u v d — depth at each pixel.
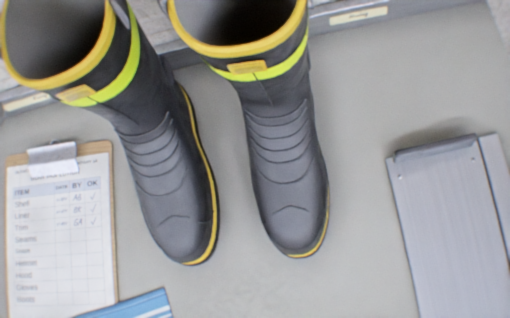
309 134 0.734
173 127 0.754
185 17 0.532
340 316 0.779
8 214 0.915
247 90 0.627
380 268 0.786
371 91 0.858
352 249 0.801
